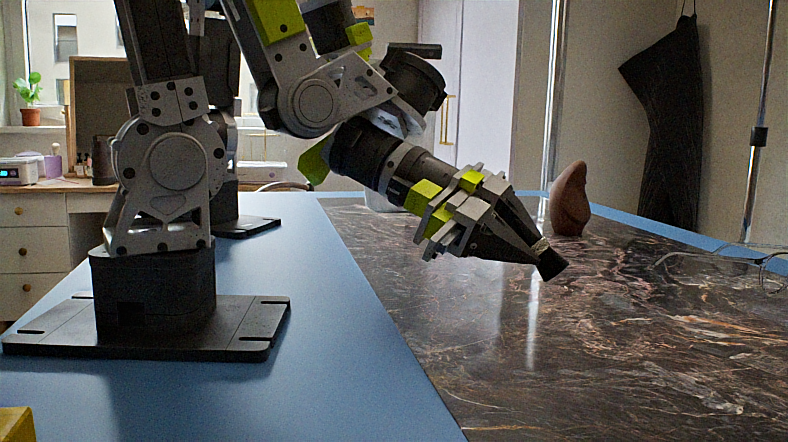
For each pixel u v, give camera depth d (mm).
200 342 430
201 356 419
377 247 784
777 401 372
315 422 343
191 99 425
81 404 352
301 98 468
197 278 449
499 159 1952
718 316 538
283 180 2460
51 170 2435
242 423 339
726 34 1678
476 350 451
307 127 478
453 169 520
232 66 829
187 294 438
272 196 1224
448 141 2455
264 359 424
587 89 1868
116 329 436
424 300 568
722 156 1712
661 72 1758
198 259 448
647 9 1861
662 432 335
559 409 361
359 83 604
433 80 545
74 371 396
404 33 2899
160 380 389
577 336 483
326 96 479
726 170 1698
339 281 630
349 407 362
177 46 415
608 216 1088
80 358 417
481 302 566
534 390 386
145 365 411
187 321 442
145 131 418
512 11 1804
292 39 465
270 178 2447
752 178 1283
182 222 504
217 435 325
